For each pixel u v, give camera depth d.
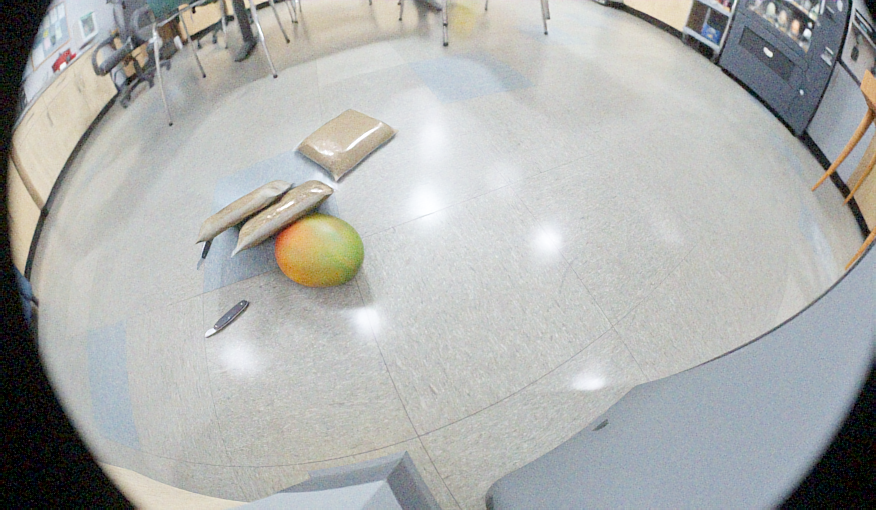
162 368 0.217
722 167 0.583
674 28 1.807
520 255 0.416
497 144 0.586
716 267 0.381
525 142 0.594
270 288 0.359
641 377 0.279
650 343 0.310
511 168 0.539
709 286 0.358
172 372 0.222
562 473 0.152
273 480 0.165
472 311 0.359
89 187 0.475
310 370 0.288
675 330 0.317
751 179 0.559
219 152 0.575
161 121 0.746
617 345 0.316
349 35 1.123
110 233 0.361
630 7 2.140
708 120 0.765
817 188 0.571
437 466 0.220
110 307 0.236
